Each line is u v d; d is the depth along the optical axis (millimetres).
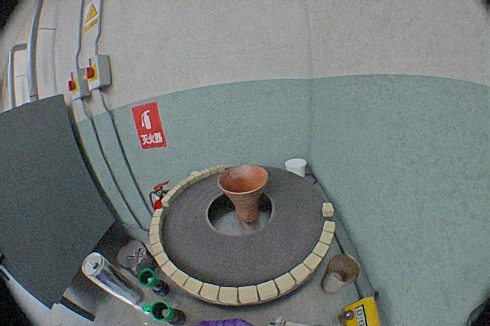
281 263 275
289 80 592
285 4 452
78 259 474
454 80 73
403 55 146
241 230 431
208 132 690
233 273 260
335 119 436
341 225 396
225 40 525
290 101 629
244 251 311
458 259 52
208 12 468
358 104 307
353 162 355
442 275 67
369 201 284
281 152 727
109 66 529
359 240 305
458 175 83
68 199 539
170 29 490
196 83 599
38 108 327
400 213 187
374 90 242
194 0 438
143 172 790
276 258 287
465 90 61
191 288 208
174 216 420
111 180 831
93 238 664
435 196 118
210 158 744
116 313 153
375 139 262
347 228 372
